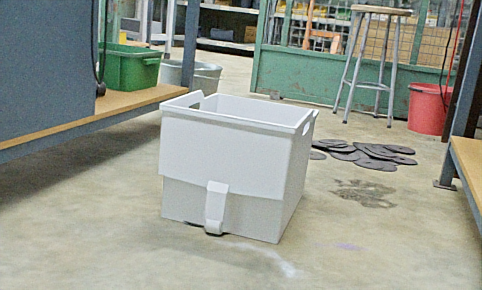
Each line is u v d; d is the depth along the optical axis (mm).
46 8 1159
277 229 1201
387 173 1899
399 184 1785
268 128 1108
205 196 1230
